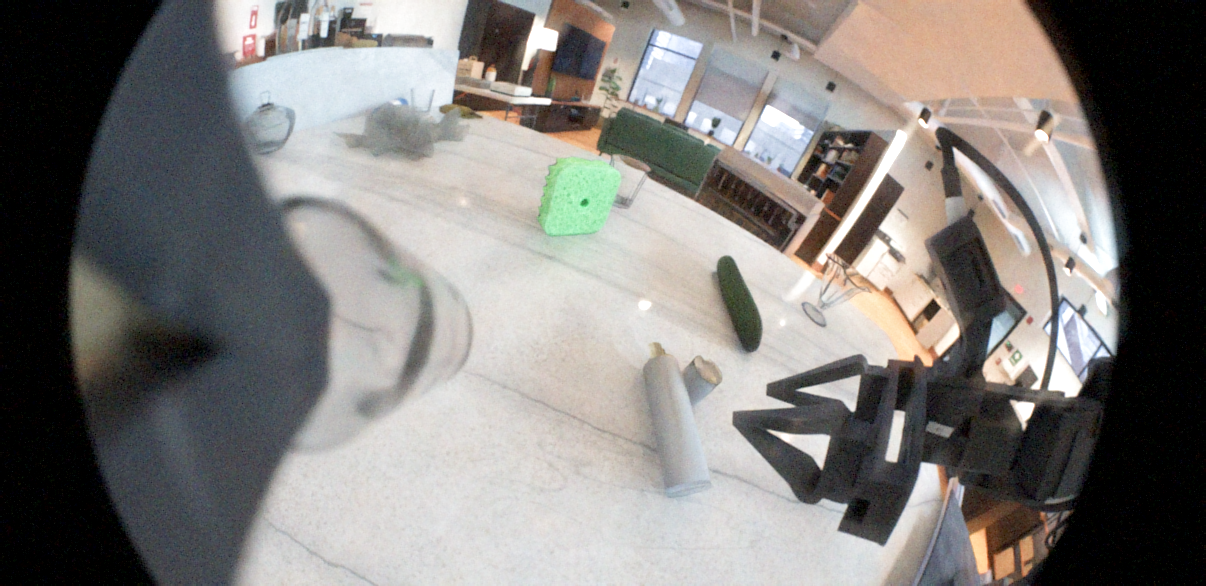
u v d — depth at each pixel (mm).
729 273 416
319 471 119
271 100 347
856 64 2031
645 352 290
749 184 1642
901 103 2035
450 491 149
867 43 1457
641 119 3189
